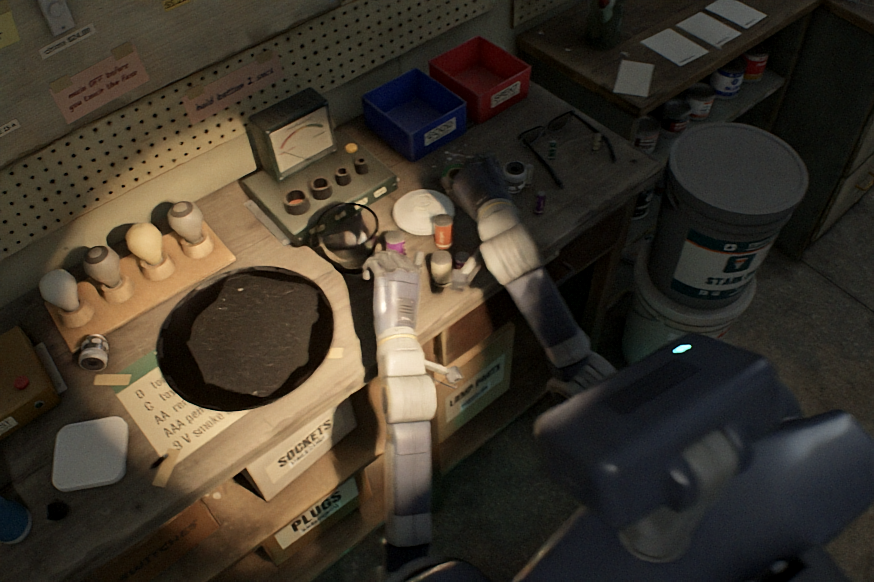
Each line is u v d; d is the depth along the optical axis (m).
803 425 0.714
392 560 0.997
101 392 1.116
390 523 0.983
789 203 1.500
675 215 1.635
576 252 1.390
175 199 1.354
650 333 1.947
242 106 1.303
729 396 0.520
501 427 1.841
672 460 0.508
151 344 1.170
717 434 0.523
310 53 1.328
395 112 1.514
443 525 1.869
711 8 1.720
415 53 1.524
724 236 1.569
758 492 0.673
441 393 1.628
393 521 0.971
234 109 1.295
